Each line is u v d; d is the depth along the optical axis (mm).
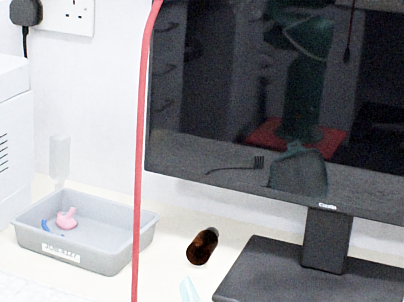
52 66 1117
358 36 785
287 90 835
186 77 875
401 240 1003
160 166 929
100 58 1082
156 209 1094
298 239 1036
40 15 1075
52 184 1149
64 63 1107
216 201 1090
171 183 1108
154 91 897
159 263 945
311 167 855
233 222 1073
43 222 960
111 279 899
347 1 777
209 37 848
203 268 942
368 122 812
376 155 821
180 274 923
